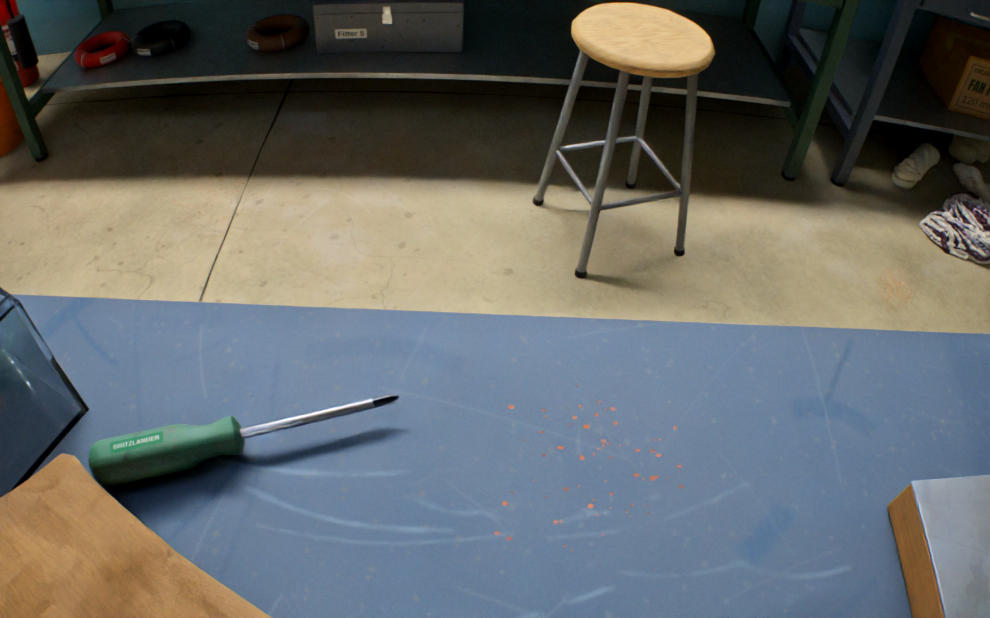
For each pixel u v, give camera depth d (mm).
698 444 368
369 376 392
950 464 356
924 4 1422
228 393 381
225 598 296
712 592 312
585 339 414
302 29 1937
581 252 1584
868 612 300
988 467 353
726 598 310
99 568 283
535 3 2177
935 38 1973
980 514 302
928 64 2034
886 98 1924
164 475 344
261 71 1855
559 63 1903
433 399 384
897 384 395
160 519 328
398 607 306
